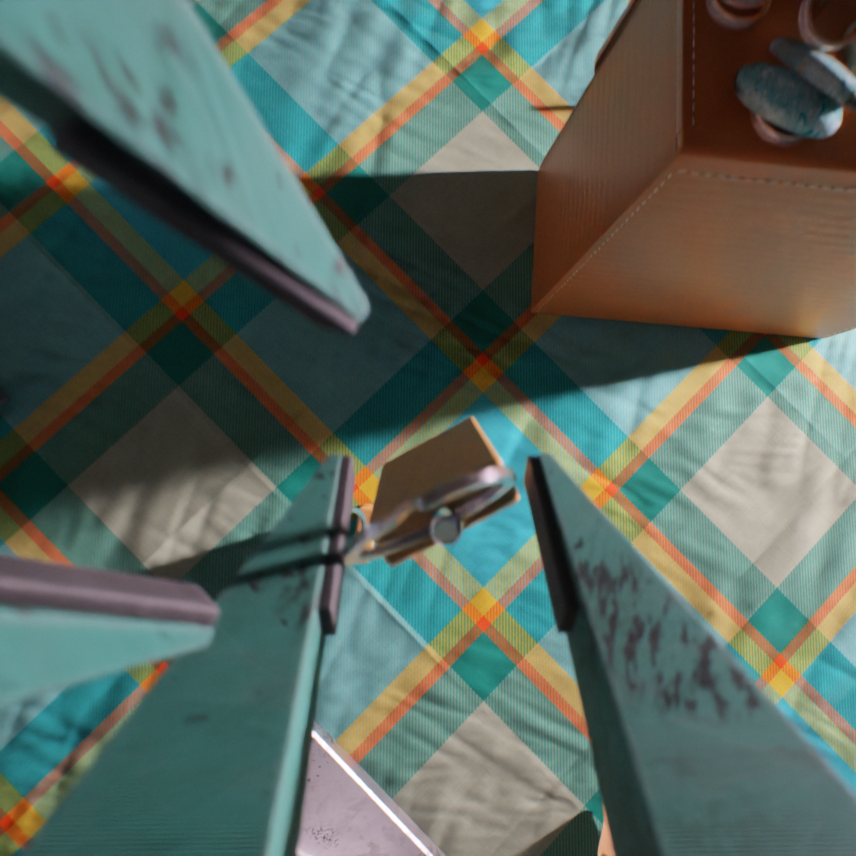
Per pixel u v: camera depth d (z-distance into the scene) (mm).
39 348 339
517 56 376
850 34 171
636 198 211
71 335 341
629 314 347
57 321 342
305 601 72
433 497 71
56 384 338
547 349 359
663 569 351
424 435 349
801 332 359
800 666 350
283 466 342
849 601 356
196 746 57
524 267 363
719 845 50
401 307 356
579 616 75
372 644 336
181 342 345
